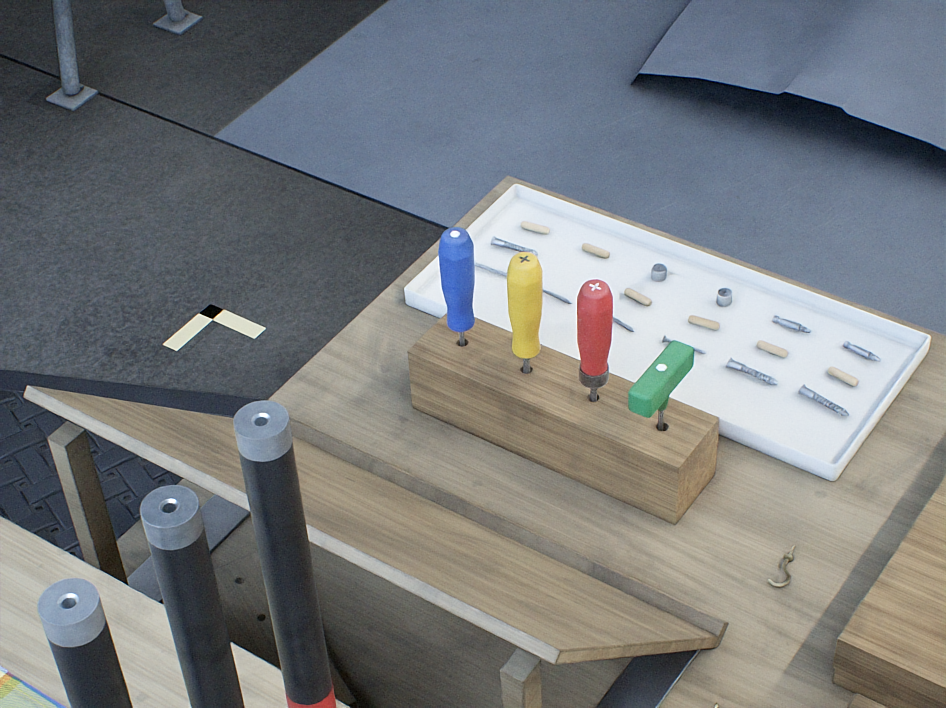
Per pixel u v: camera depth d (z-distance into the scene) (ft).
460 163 8.550
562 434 4.836
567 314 5.436
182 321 7.788
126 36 9.529
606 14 9.472
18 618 3.428
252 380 7.487
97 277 8.038
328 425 5.141
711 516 4.814
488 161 8.552
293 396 5.237
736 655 4.467
